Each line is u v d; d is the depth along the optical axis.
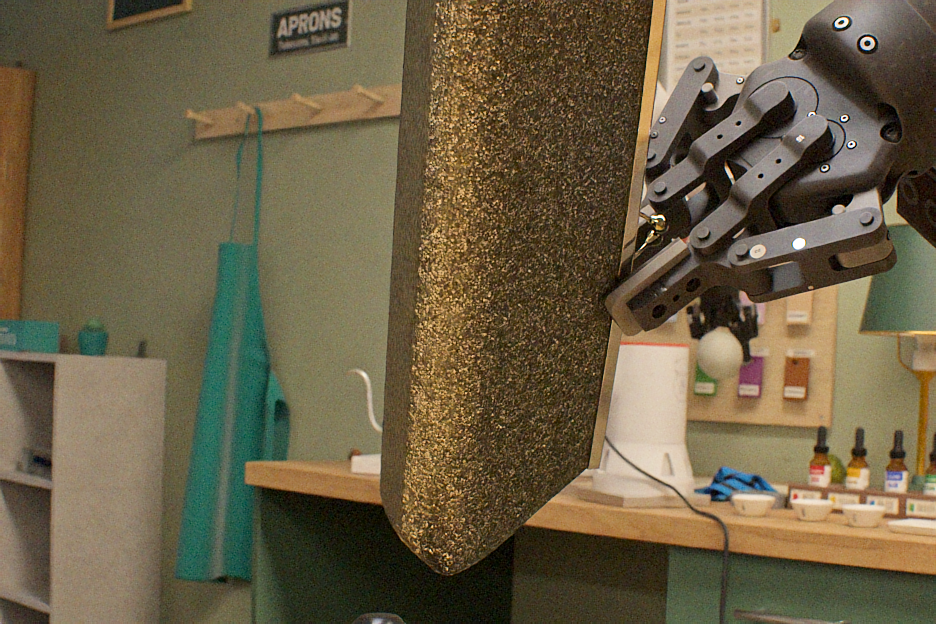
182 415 4.004
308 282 3.679
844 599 1.891
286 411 3.697
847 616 1.886
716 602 2.027
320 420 3.622
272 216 3.788
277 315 3.752
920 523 1.939
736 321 2.637
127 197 4.242
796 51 0.611
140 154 4.210
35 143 4.625
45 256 4.539
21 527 4.084
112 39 4.354
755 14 2.826
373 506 2.895
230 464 3.730
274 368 3.750
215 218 3.949
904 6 0.563
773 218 0.593
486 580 3.119
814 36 0.584
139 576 3.993
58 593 3.809
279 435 3.720
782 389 2.738
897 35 0.559
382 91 3.511
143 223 4.178
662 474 2.192
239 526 3.767
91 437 3.890
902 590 1.834
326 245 3.641
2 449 4.045
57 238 4.495
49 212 4.538
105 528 3.918
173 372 4.042
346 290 3.583
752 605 1.987
